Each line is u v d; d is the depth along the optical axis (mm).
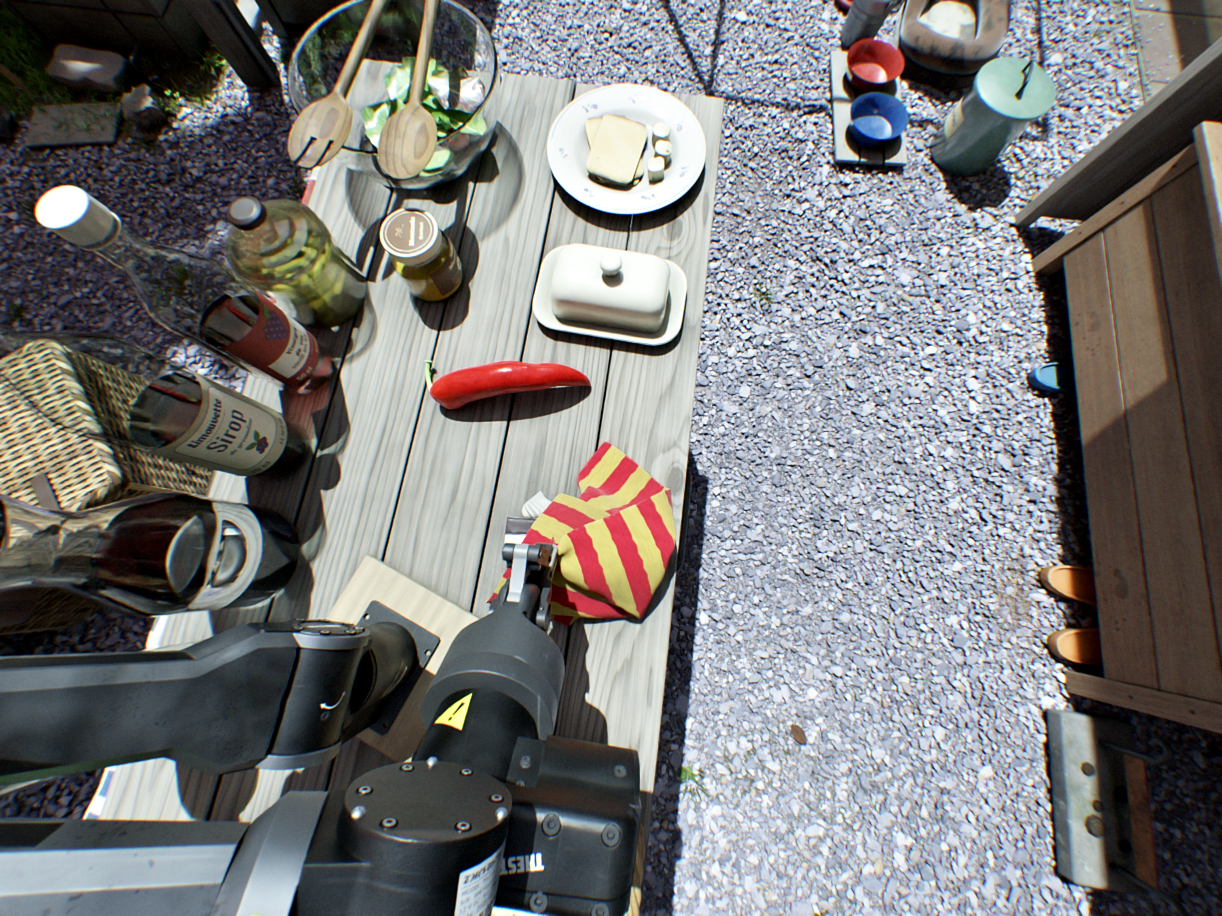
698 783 1101
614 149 590
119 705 246
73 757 233
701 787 1121
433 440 521
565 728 454
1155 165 1228
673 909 1064
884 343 1383
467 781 179
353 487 509
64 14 1521
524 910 185
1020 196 1497
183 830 140
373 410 530
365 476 512
